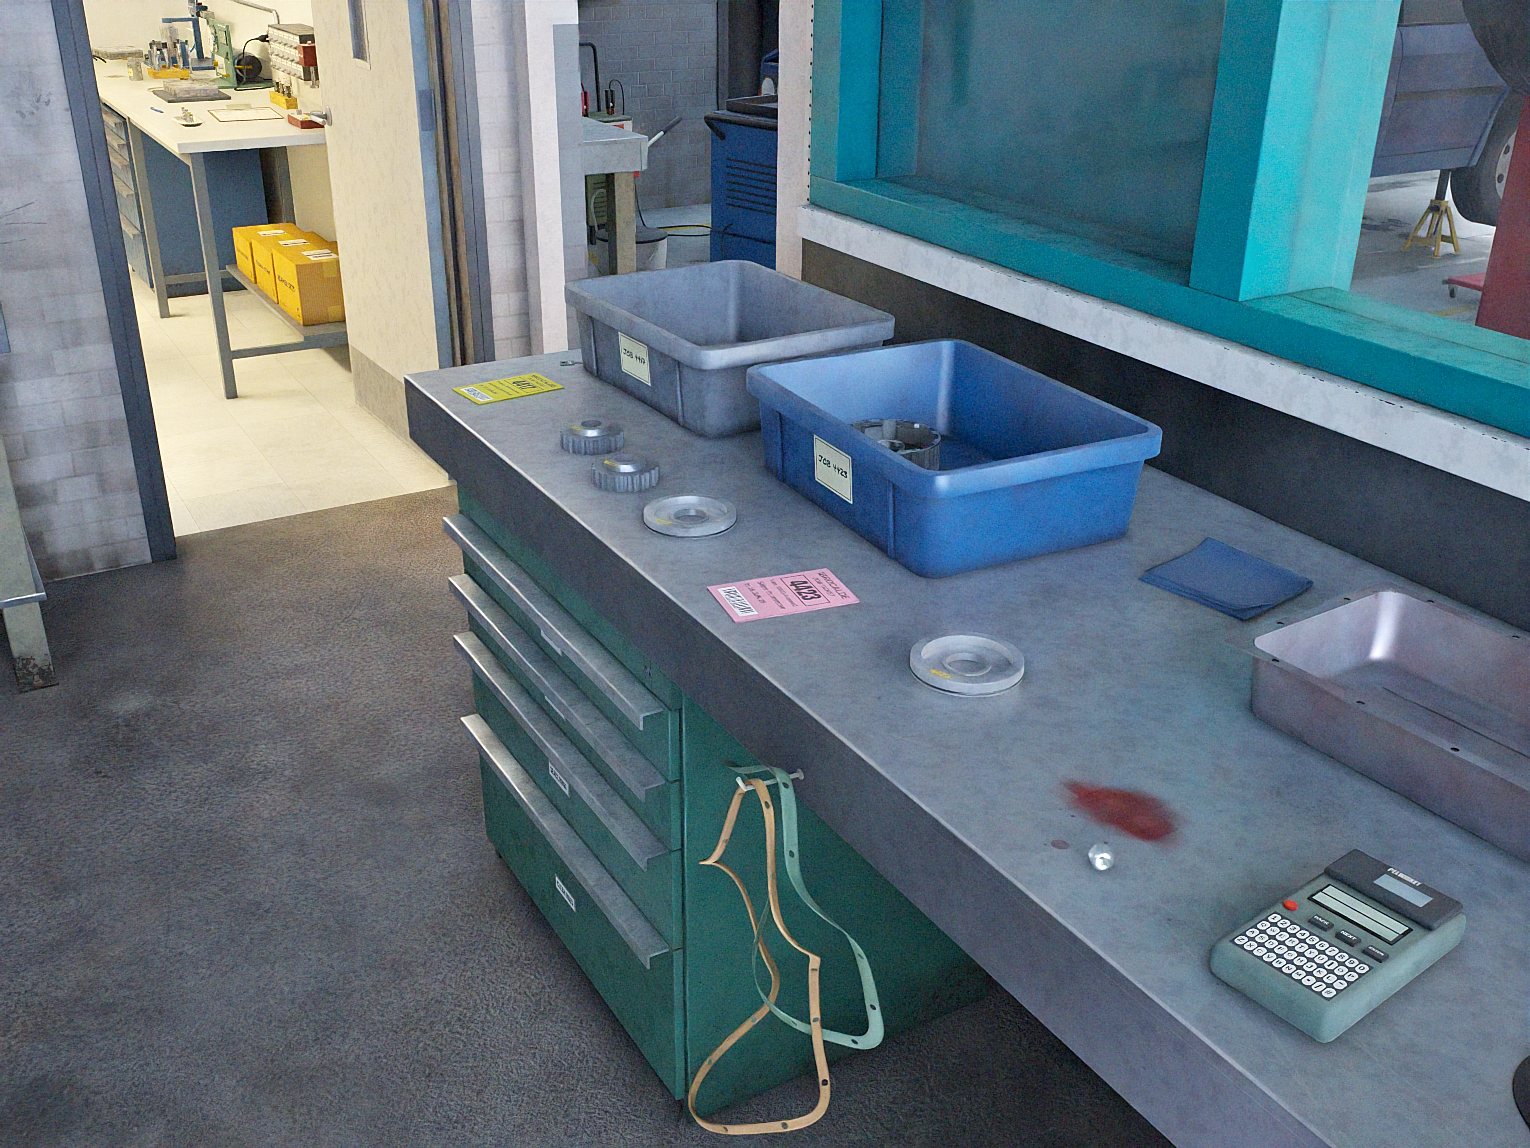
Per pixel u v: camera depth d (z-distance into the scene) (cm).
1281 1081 108.0
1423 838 135.9
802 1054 231.5
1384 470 186.3
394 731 327.0
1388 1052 110.8
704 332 276.3
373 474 467.9
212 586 392.8
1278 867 131.6
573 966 256.8
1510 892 128.7
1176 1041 114.9
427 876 279.6
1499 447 169.4
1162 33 228.4
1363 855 126.4
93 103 357.2
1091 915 125.2
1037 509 187.7
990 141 268.5
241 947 260.5
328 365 572.0
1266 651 155.8
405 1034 241.3
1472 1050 111.1
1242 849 134.0
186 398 534.1
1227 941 117.0
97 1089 229.7
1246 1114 109.7
